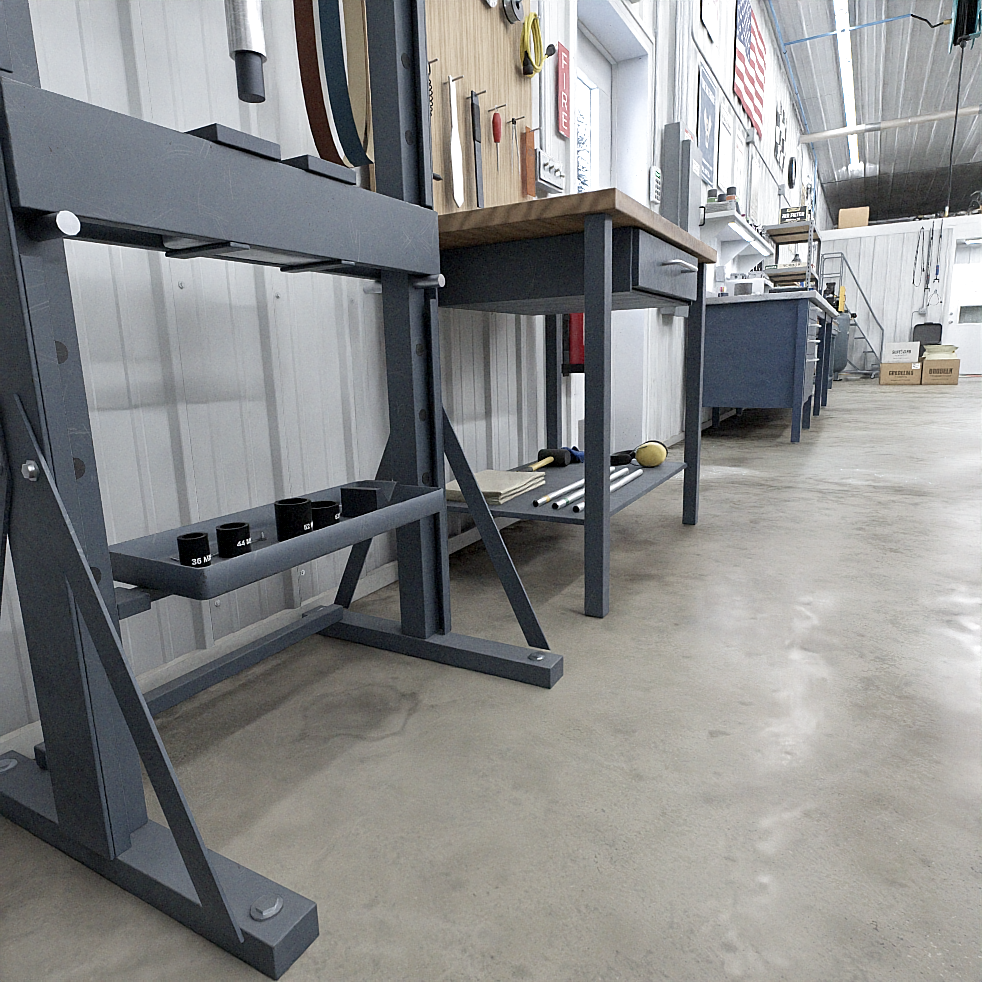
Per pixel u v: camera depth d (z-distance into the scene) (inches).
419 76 44.53
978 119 365.88
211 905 25.48
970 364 499.45
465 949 26.24
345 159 57.46
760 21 237.15
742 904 27.98
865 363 506.33
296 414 57.32
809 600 61.55
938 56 284.41
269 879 28.04
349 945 26.58
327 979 25.14
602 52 128.43
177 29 45.33
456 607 62.41
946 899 27.93
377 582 67.47
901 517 90.36
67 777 29.87
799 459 140.28
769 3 230.35
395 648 53.03
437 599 52.59
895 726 40.75
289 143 54.51
